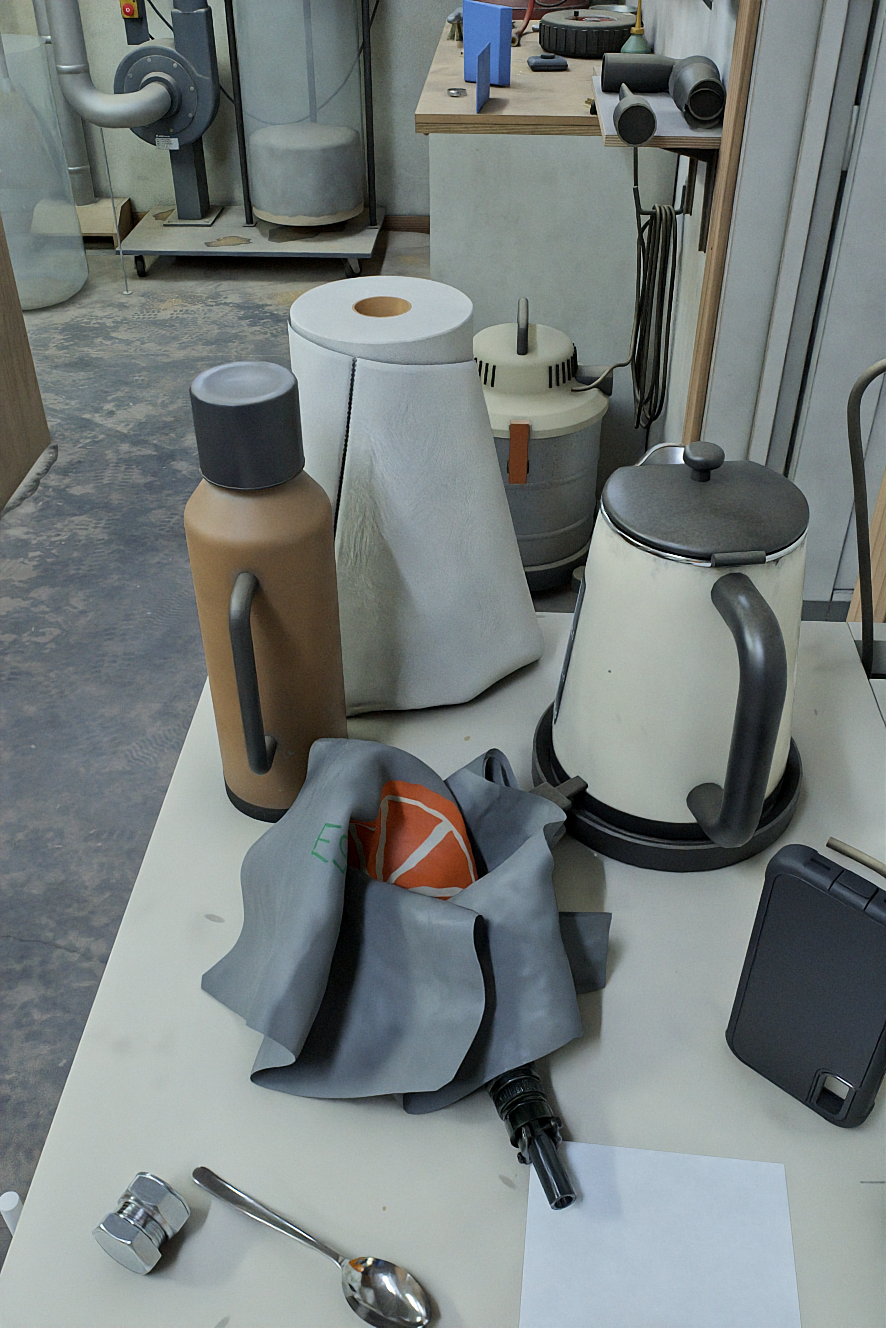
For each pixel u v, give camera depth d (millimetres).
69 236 4566
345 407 713
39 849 1964
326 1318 516
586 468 2372
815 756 814
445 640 811
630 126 1733
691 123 1862
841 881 513
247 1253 539
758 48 1627
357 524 753
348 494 744
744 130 1713
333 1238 545
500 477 794
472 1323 515
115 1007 648
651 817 719
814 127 1674
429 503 750
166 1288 526
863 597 865
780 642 587
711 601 635
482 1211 556
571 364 2296
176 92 3846
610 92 2064
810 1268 533
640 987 659
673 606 641
